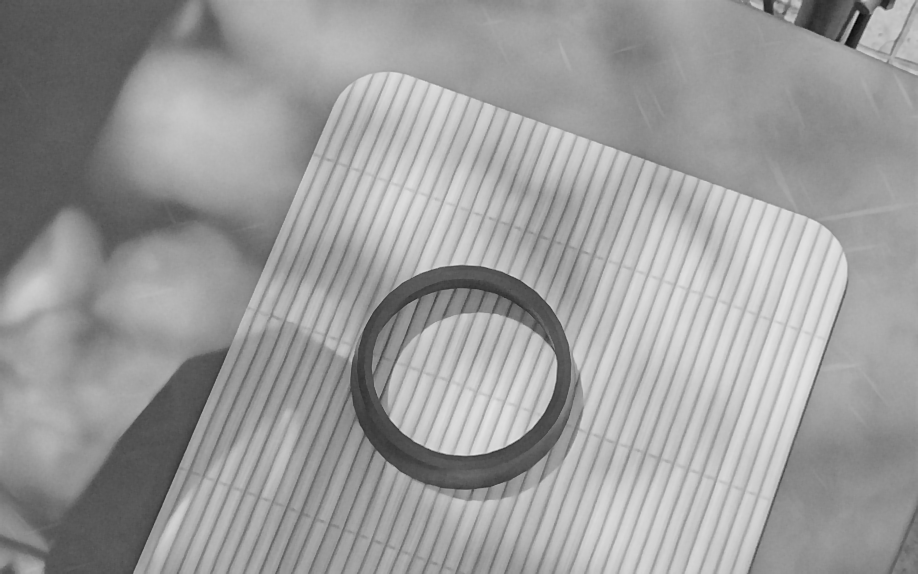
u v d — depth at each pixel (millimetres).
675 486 896
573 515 891
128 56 951
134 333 914
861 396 912
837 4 1362
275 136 941
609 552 887
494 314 916
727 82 953
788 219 931
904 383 914
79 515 891
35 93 945
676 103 949
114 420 903
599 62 955
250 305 915
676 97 950
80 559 886
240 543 885
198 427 899
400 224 927
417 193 932
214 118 943
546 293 919
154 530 886
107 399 906
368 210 929
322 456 897
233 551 884
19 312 916
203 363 911
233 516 889
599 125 946
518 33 958
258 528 887
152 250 925
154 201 932
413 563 884
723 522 892
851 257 930
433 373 908
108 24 956
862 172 942
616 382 908
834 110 950
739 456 900
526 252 925
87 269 922
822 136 946
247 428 900
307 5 960
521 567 885
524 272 922
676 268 924
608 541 889
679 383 909
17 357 910
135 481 896
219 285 921
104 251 925
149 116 943
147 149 939
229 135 941
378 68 952
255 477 894
